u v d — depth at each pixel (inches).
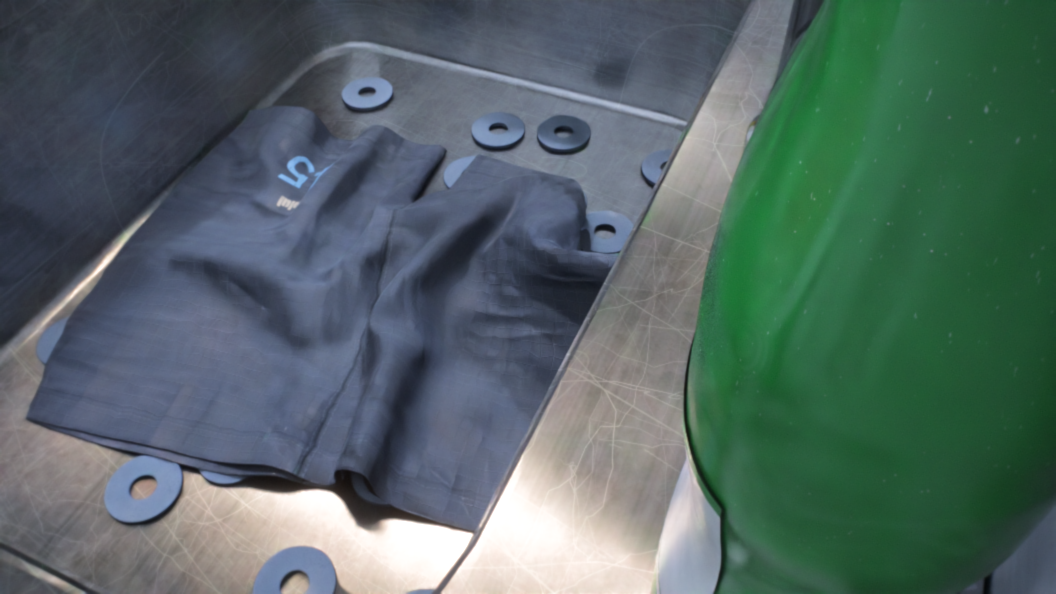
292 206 21.26
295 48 25.28
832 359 3.27
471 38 24.66
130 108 20.40
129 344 18.76
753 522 4.14
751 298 3.54
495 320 18.54
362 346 18.42
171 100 21.48
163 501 16.30
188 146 22.39
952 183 2.85
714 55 21.66
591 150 22.89
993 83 2.69
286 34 24.76
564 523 8.65
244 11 23.00
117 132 20.23
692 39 21.80
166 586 15.34
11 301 18.79
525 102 24.34
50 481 16.79
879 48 2.91
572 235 18.14
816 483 3.62
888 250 3.03
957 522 3.47
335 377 17.94
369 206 21.48
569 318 17.70
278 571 15.34
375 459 15.71
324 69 25.64
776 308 3.40
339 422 17.29
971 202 2.84
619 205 21.48
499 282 18.69
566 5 22.68
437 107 24.29
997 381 3.05
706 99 13.15
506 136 23.17
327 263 20.02
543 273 17.56
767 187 3.51
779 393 3.48
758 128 4.03
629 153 22.77
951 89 2.76
